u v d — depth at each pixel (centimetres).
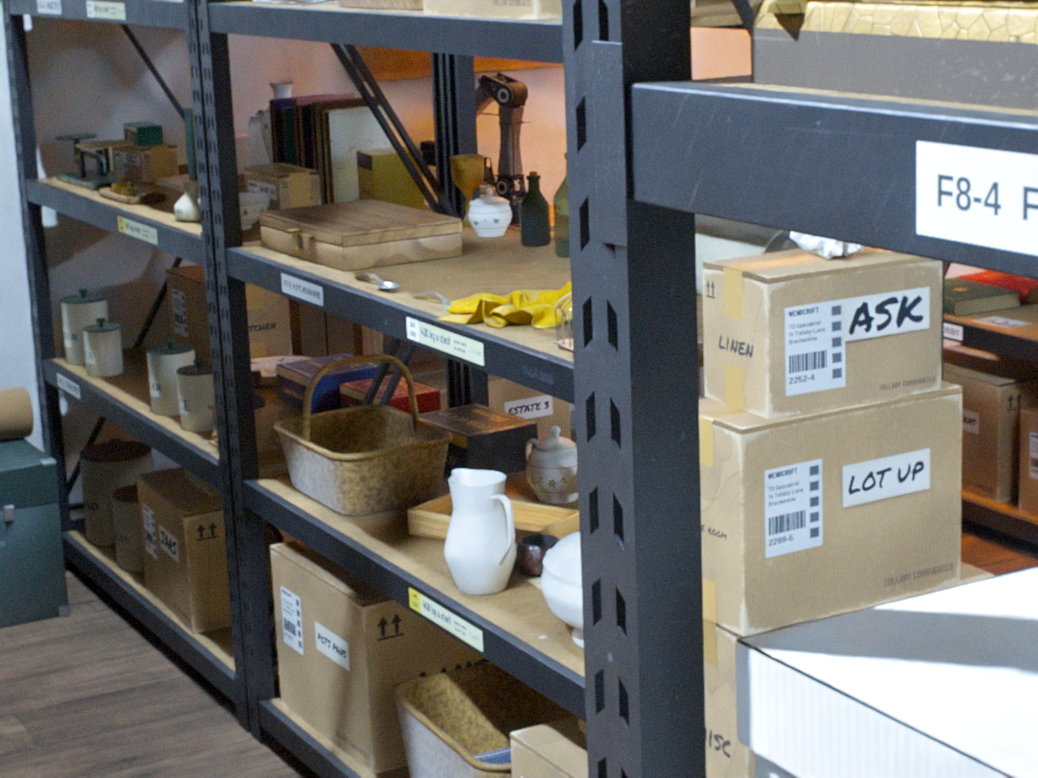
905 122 80.5
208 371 480.3
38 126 567.5
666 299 101.9
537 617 346.6
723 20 297.8
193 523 488.9
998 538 573.4
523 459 436.4
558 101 644.1
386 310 359.5
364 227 397.4
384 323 361.0
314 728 432.7
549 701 405.9
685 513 104.8
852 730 96.2
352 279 384.9
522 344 321.6
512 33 305.0
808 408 288.2
